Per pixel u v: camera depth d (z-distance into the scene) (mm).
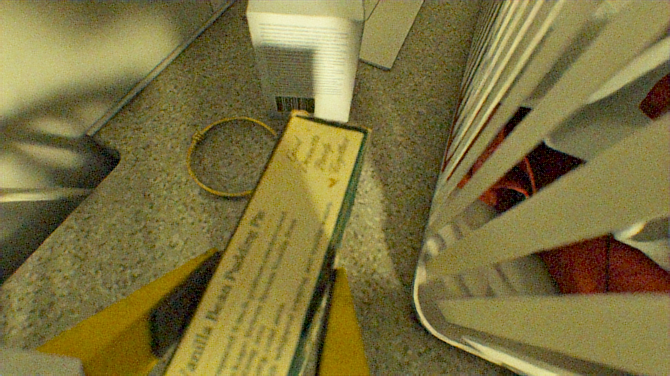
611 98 157
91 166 213
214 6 261
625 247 141
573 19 60
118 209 179
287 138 109
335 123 115
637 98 160
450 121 232
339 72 178
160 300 72
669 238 132
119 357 60
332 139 110
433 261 147
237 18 268
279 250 88
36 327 149
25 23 148
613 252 142
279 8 147
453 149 175
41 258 163
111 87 203
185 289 79
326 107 207
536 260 183
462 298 118
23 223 186
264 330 78
